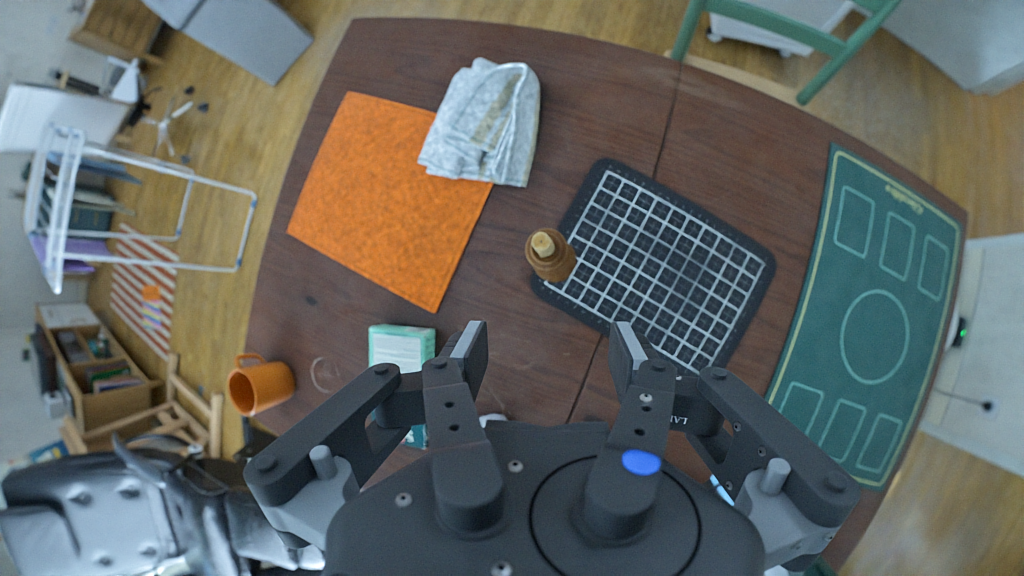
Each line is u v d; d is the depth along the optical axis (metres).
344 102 0.526
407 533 0.051
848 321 0.371
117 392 1.342
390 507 0.057
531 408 0.471
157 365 1.737
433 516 0.055
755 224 0.405
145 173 1.782
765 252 0.400
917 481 0.851
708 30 1.007
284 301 0.558
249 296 1.496
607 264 0.445
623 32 1.123
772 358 0.401
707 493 0.055
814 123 0.377
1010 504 0.623
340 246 0.526
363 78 0.523
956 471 0.784
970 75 0.652
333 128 0.530
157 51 1.849
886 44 0.851
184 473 0.764
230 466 1.031
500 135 0.439
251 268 1.491
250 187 1.495
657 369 0.098
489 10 1.230
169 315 1.674
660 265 0.431
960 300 0.799
